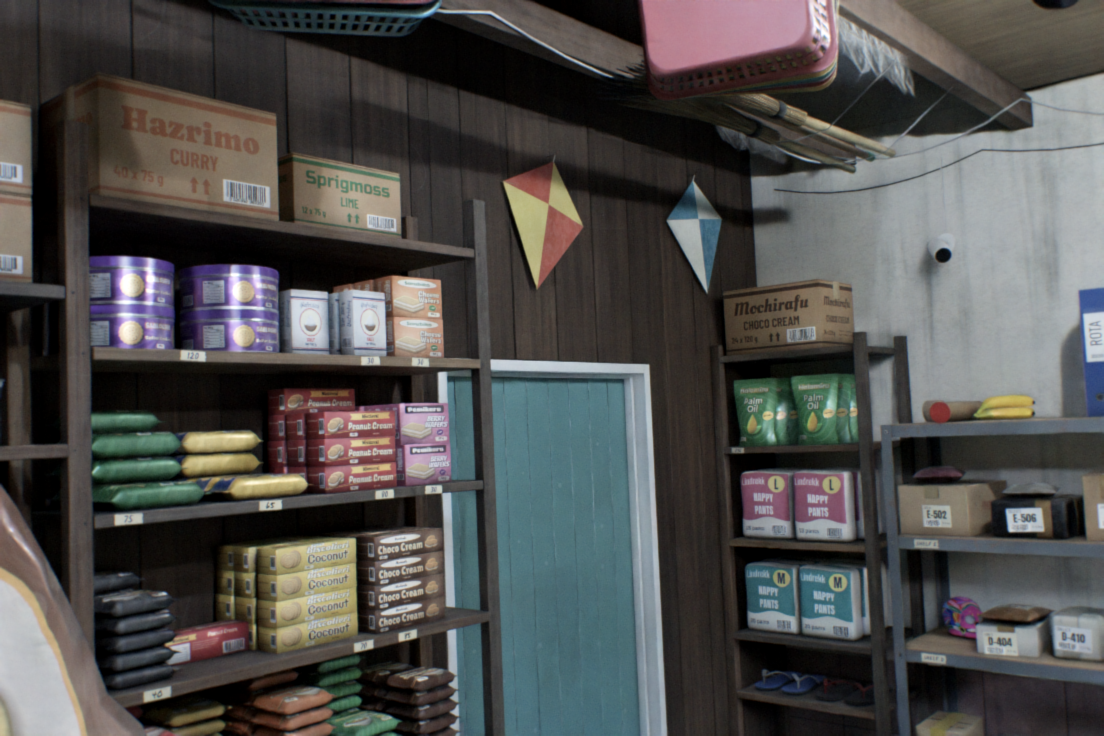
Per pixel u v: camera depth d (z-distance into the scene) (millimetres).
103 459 1858
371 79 2576
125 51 2094
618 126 3350
